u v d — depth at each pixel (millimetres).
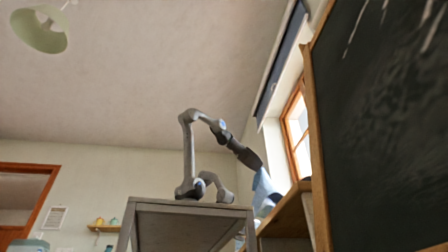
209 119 1218
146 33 2009
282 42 1771
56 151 3080
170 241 1043
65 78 2352
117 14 1880
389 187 245
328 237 328
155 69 2297
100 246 2493
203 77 2387
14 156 2951
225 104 2692
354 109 349
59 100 2578
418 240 199
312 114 496
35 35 1563
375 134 287
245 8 1870
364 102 327
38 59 2177
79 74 2319
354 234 283
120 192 2879
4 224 4719
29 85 2408
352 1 447
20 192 4302
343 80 407
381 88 297
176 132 3065
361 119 325
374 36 341
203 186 901
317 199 383
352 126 343
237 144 1258
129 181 2983
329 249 318
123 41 2061
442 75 213
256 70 2337
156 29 1984
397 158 243
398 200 229
